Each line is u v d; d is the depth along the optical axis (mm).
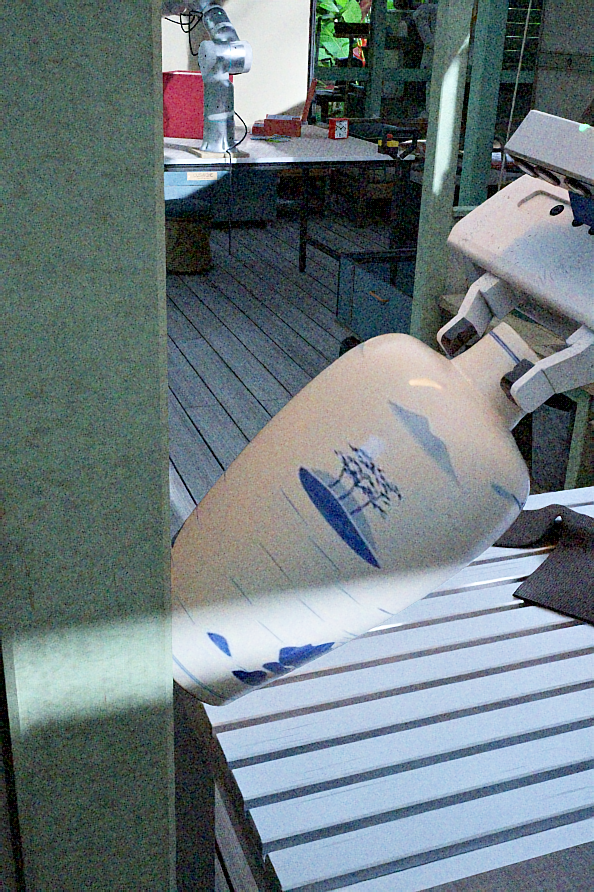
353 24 7058
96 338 357
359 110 7513
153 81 330
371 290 3607
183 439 3391
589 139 457
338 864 571
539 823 611
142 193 343
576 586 856
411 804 618
